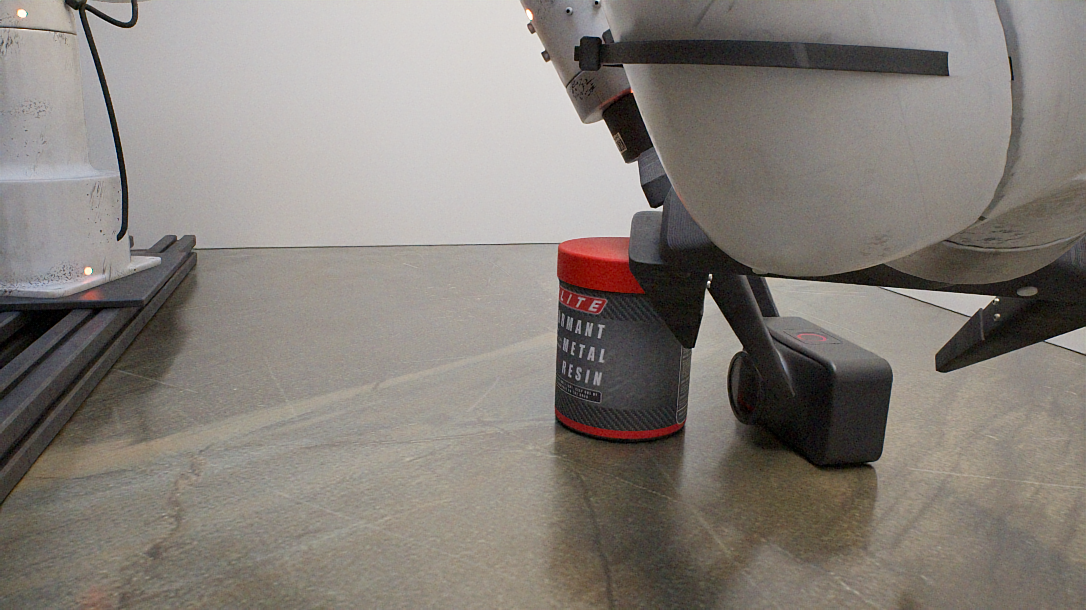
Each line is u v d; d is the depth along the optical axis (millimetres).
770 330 422
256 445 386
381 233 955
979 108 115
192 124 872
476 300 698
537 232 1007
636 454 390
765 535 317
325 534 307
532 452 389
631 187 1027
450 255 910
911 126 116
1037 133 121
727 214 139
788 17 109
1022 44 113
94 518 313
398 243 963
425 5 908
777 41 112
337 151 920
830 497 351
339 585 275
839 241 132
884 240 132
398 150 938
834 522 329
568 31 388
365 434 404
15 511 315
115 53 835
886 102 114
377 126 925
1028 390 502
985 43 112
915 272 194
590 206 1018
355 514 324
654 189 354
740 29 113
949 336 626
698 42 113
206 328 585
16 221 513
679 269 276
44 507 320
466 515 326
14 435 335
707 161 133
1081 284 235
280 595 268
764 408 393
